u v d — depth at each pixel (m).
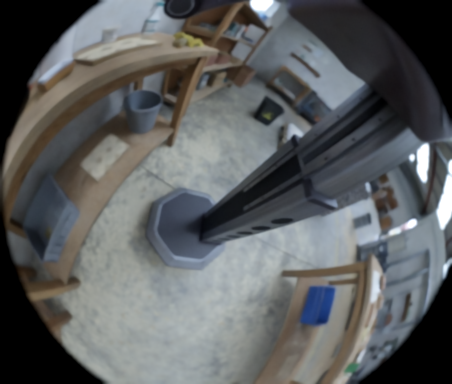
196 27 0.615
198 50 0.422
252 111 2.159
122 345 0.333
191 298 0.777
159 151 1.112
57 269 0.256
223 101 1.900
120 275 0.624
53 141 0.332
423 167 2.386
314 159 0.237
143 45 0.249
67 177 0.478
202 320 0.724
